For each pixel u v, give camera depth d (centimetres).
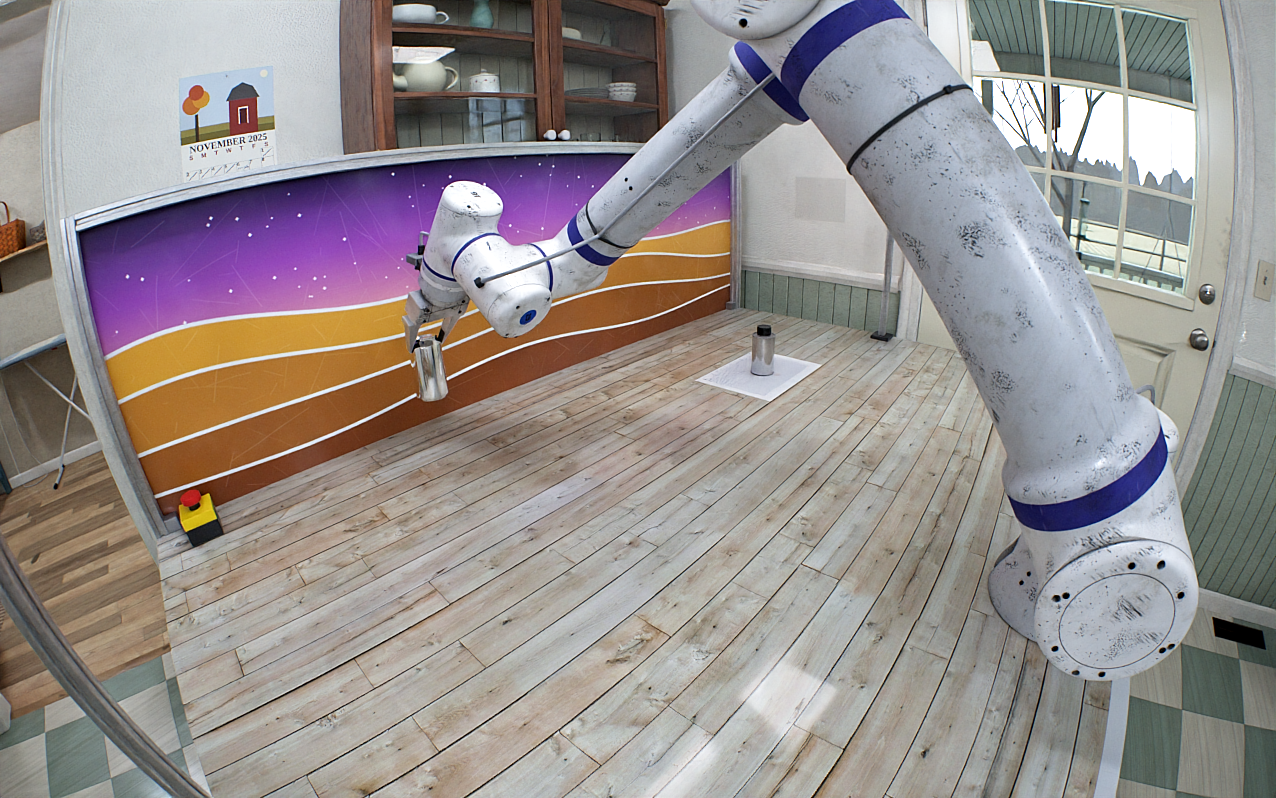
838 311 181.9
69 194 71.7
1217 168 75.7
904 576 62.4
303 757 37.5
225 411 77.7
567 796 37.7
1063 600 30.4
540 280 76.2
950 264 33.2
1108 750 30.0
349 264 91.1
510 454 98.6
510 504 83.2
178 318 67.7
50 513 163.0
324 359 91.6
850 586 62.1
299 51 109.0
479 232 75.8
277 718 41.2
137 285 60.4
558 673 52.0
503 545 73.4
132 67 73.9
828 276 179.0
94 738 69.3
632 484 88.1
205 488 76.2
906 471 86.4
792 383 126.1
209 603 55.7
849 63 32.2
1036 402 31.3
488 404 120.7
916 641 51.7
